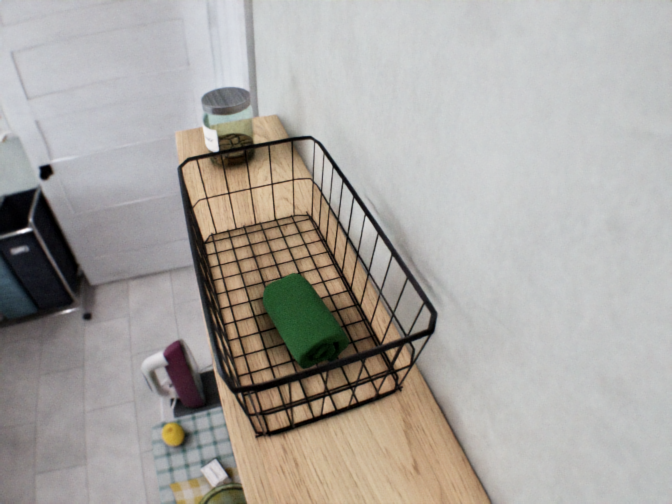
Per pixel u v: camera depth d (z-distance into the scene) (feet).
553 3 0.552
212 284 1.534
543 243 0.718
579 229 0.627
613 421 0.607
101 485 5.584
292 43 1.951
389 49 1.086
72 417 6.346
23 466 5.581
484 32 0.722
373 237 1.526
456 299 1.061
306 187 2.052
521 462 0.890
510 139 0.740
